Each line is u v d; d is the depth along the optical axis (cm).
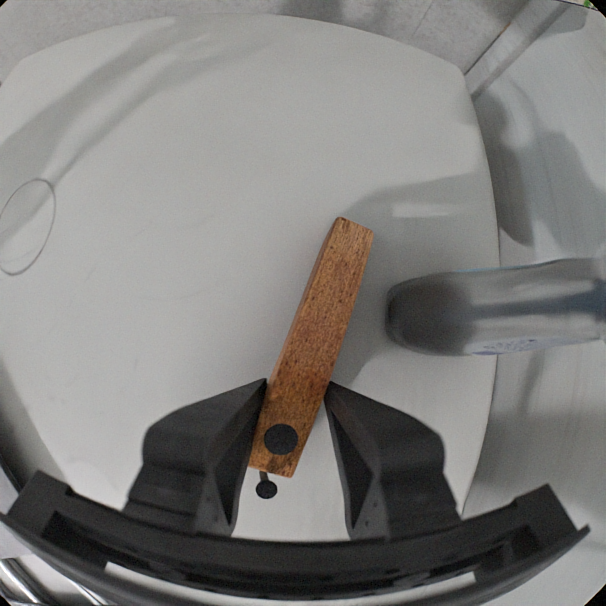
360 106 17.2
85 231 14.1
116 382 13.7
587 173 13.9
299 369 12.2
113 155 14.6
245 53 16.6
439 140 17.9
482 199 17.9
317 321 12.7
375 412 8.9
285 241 15.6
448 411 16.1
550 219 19.3
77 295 13.7
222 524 7.0
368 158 16.8
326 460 14.8
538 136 19.1
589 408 13.0
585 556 6.4
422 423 7.6
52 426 12.6
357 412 9.0
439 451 6.3
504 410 23.1
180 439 6.4
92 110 14.6
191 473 6.1
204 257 14.9
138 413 13.7
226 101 15.9
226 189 15.4
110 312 14.0
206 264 14.9
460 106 18.9
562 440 14.8
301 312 12.7
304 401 11.9
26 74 13.6
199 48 16.1
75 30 20.1
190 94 15.7
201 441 6.5
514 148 23.2
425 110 18.1
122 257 14.3
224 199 15.4
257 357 14.9
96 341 13.7
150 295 14.4
